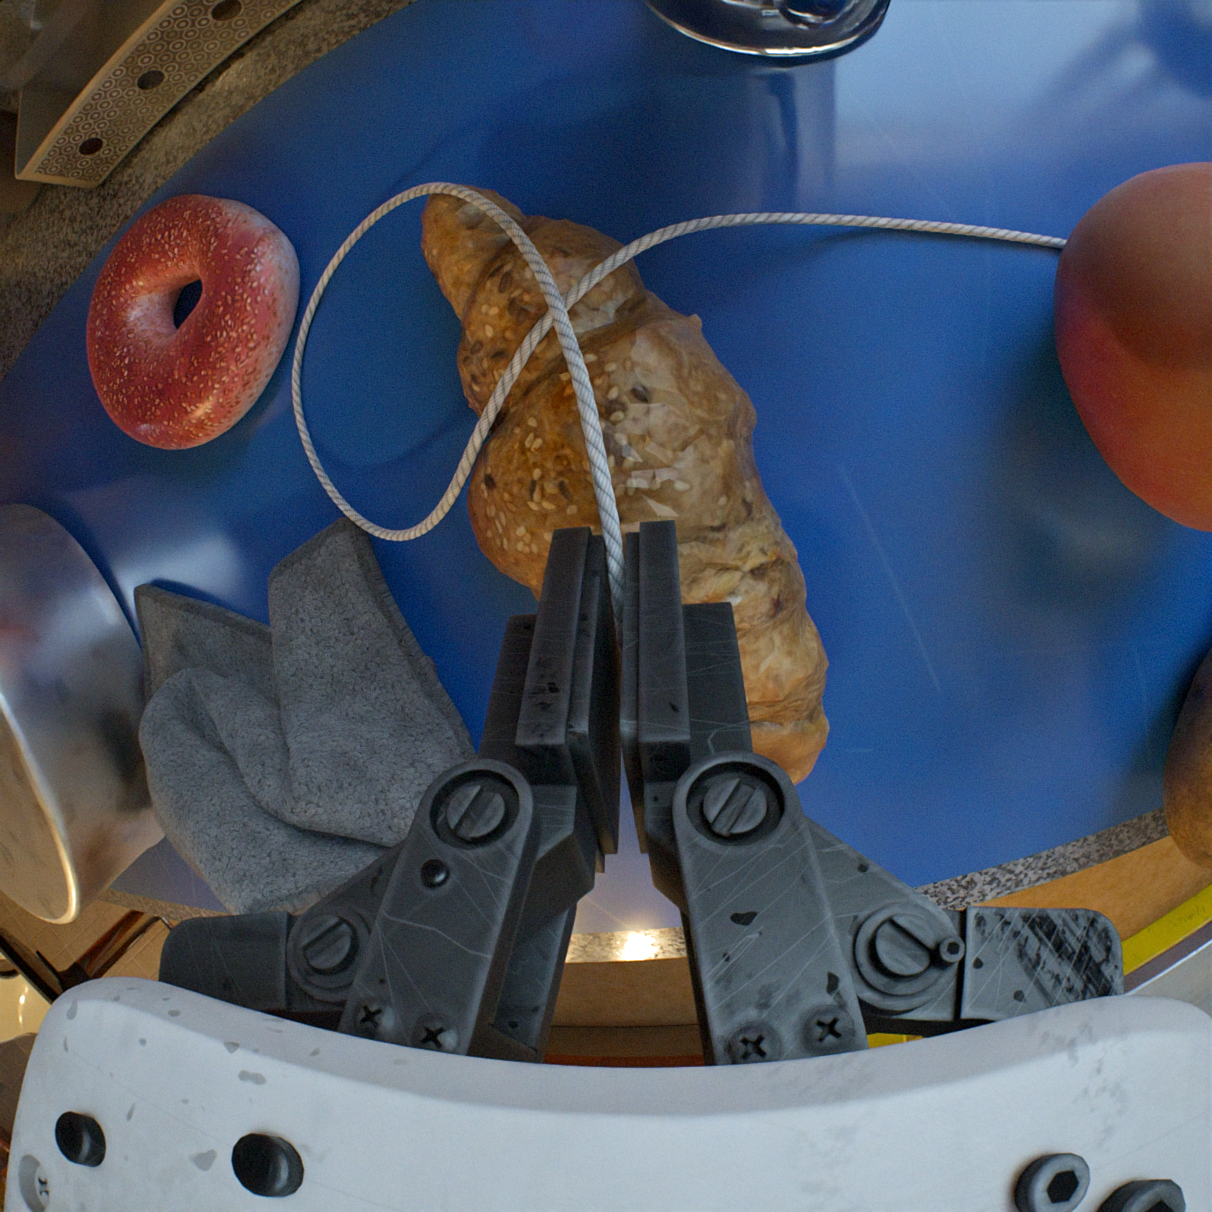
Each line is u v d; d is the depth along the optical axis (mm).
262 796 146
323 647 169
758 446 140
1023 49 85
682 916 67
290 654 168
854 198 115
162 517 186
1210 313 52
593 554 84
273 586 172
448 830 58
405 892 51
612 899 193
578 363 85
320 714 167
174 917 292
